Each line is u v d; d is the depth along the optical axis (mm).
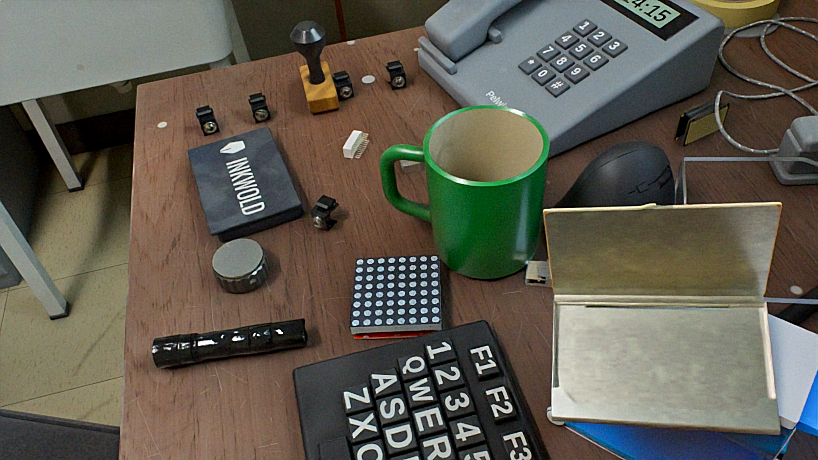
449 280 495
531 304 474
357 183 574
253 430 426
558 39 609
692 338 313
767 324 302
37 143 1781
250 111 657
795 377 302
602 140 585
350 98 658
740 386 299
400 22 1795
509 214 441
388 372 423
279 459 411
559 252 320
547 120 565
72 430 749
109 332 1411
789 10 698
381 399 411
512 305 475
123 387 456
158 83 704
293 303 492
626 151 465
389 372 423
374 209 551
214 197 552
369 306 465
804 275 471
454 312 475
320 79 643
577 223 305
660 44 570
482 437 389
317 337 470
